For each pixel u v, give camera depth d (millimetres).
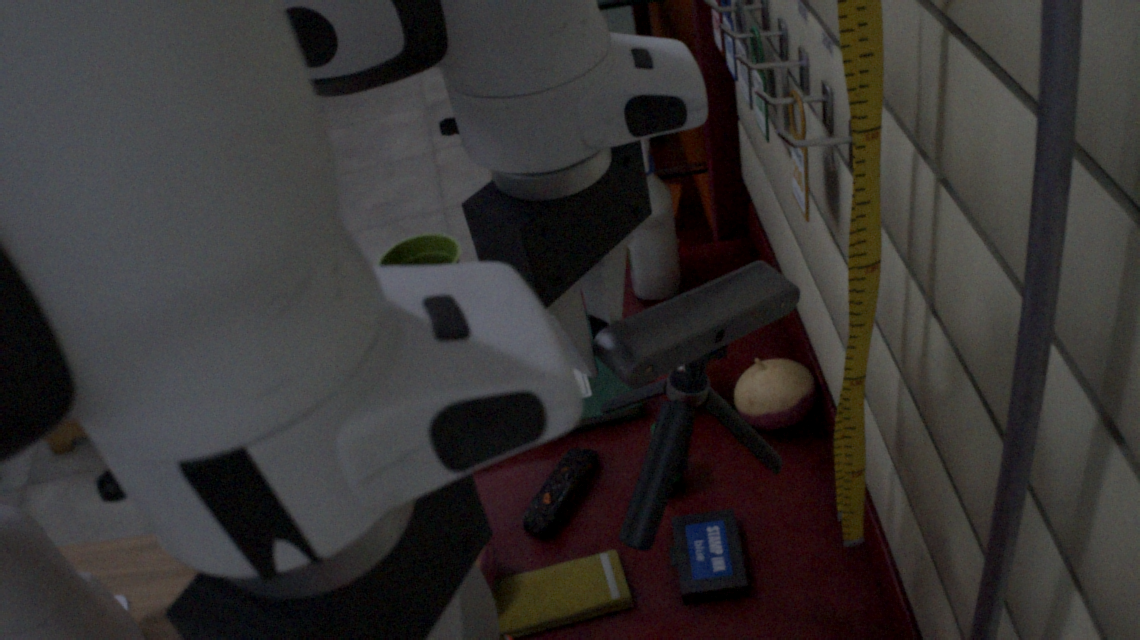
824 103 785
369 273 247
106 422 212
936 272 588
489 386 246
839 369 919
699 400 673
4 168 165
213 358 204
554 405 257
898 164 627
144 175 174
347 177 3609
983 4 437
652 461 678
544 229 505
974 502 577
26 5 151
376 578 287
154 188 176
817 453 1052
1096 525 404
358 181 3567
